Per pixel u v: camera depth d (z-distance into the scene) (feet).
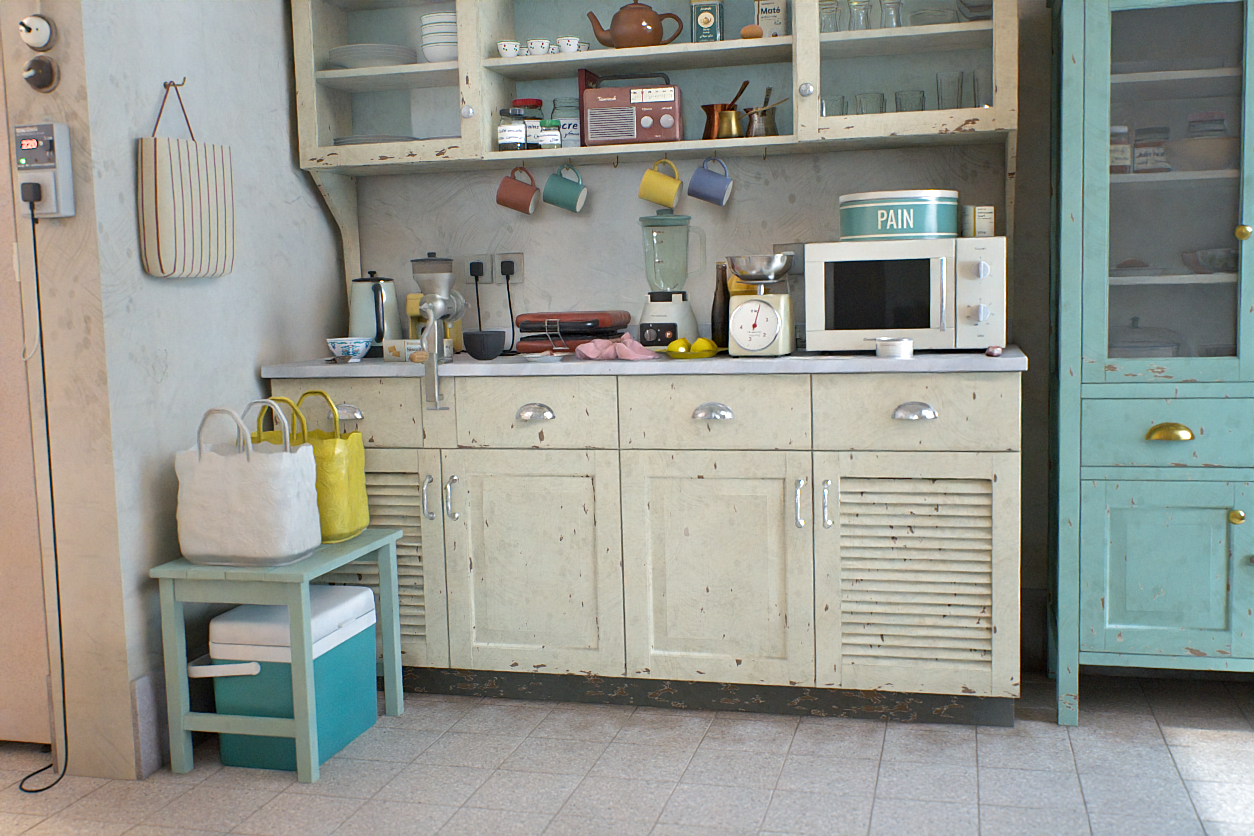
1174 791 8.591
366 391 10.683
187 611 9.929
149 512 9.466
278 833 8.321
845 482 9.802
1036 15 10.703
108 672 9.264
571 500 10.338
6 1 8.877
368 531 10.444
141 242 9.325
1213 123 9.197
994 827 8.110
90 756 9.383
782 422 9.835
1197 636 9.577
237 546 9.175
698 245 11.626
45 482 9.224
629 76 10.852
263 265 11.013
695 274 11.662
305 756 9.126
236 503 9.144
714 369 9.843
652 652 10.314
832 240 11.322
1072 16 9.331
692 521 10.103
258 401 9.637
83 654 9.302
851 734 9.831
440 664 10.784
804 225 11.369
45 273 9.035
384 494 10.755
